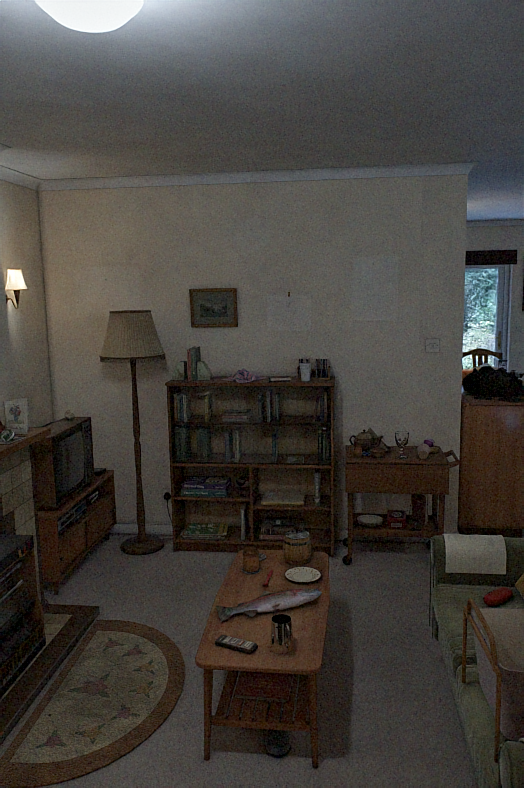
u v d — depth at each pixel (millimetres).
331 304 4353
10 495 3261
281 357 4451
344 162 3992
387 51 2103
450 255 4210
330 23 1870
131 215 4424
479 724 1999
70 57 2104
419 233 4212
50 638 3284
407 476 3977
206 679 2436
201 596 3797
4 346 3460
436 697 2830
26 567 3155
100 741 2579
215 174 4267
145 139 3277
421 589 3832
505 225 7936
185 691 2905
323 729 2640
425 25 1898
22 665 2992
